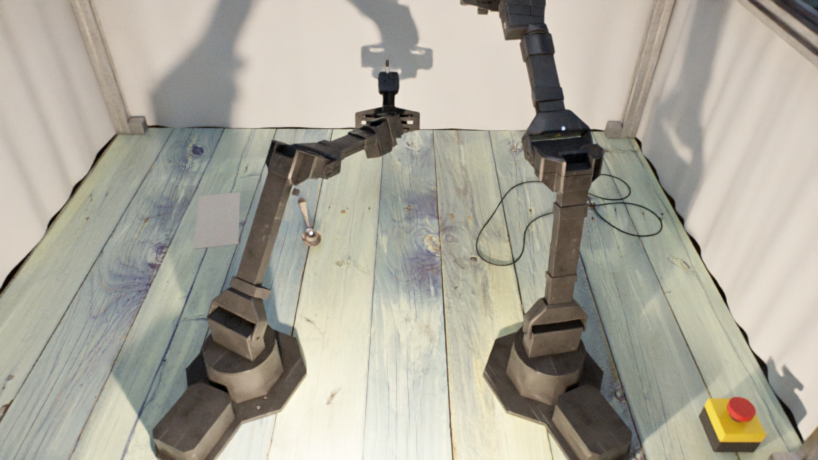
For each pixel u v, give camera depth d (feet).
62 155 4.842
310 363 3.638
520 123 5.736
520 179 5.148
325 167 3.309
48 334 3.793
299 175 3.225
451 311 3.974
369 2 5.001
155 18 5.098
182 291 4.092
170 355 3.675
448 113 5.696
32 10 4.399
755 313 3.752
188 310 3.959
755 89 3.748
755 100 3.762
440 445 3.230
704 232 4.434
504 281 4.194
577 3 5.002
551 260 3.066
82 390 3.476
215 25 5.126
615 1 5.019
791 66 3.426
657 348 3.751
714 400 3.257
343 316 3.931
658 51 5.119
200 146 5.506
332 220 4.696
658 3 4.859
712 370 3.626
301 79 5.458
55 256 4.349
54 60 4.681
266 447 3.211
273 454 3.181
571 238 2.978
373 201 4.890
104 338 3.772
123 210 4.769
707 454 3.204
